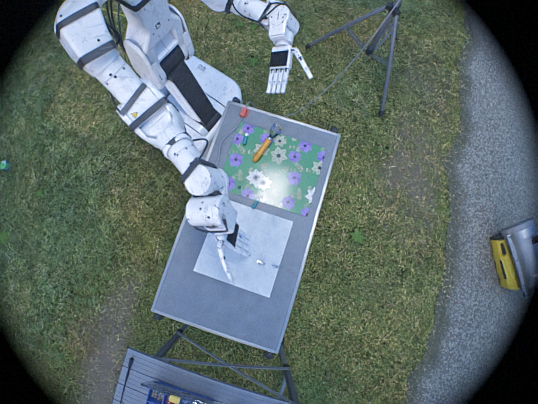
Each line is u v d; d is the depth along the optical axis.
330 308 1.486
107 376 1.383
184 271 0.929
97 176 1.597
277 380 1.408
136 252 1.517
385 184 1.624
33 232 1.524
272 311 0.910
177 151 0.640
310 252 1.536
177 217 1.554
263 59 1.768
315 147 1.019
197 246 0.945
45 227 1.532
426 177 1.638
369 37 1.814
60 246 1.500
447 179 1.641
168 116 0.667
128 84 0.622
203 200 0.628
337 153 1.654
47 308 1.442
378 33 1.456
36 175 1.591
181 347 1.422
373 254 1.545
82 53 0.513
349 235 1.563
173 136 0.645
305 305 1.457
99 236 1.521
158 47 0.864
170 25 0.801
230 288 0.922
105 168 1.597
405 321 1.477
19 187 1.567
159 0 0.678
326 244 1.551
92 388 1.364
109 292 1.474
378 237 1.564
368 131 1.681
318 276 1.517
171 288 0.917
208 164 0.642
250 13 0.882
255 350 1.436
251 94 1.715
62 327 1.425
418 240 1.565
